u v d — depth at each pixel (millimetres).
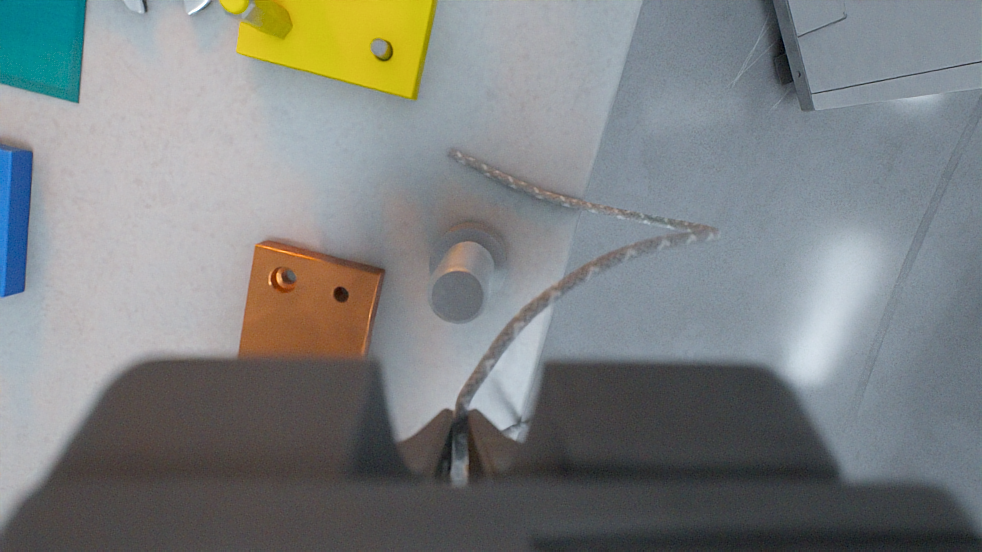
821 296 1052
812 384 1092
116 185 237
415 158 231
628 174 1012
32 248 244
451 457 139
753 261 1041
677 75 972
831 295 1051
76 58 225
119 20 222
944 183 1000
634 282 1056
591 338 1083
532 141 228
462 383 253
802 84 856
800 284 1048
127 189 237
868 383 1088
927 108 973
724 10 947
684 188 1014
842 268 1039
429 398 255
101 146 233
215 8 220
